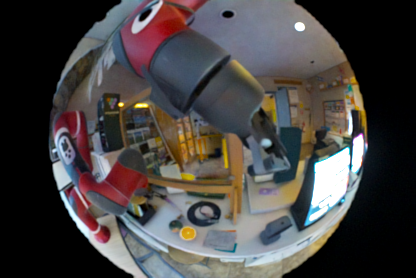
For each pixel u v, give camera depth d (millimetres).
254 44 1342
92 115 778
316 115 2438
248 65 2373
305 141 3016
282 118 2907
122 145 591
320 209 88
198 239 261
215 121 92
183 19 57
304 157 2142
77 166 61
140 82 1859
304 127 2819
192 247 215
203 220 364
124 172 159
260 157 76
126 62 61
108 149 458
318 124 2374
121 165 164
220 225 335
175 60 60
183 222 366
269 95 6919
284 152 139
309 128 2860
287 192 376
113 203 96
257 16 534
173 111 100
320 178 130
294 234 130
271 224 176
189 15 58
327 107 1587
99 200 73
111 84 1081
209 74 77
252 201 417
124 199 127
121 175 149
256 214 349
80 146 161
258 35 1022
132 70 73
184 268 299
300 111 2900
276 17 388
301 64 1538
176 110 98
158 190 655
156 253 412
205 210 450
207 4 419
